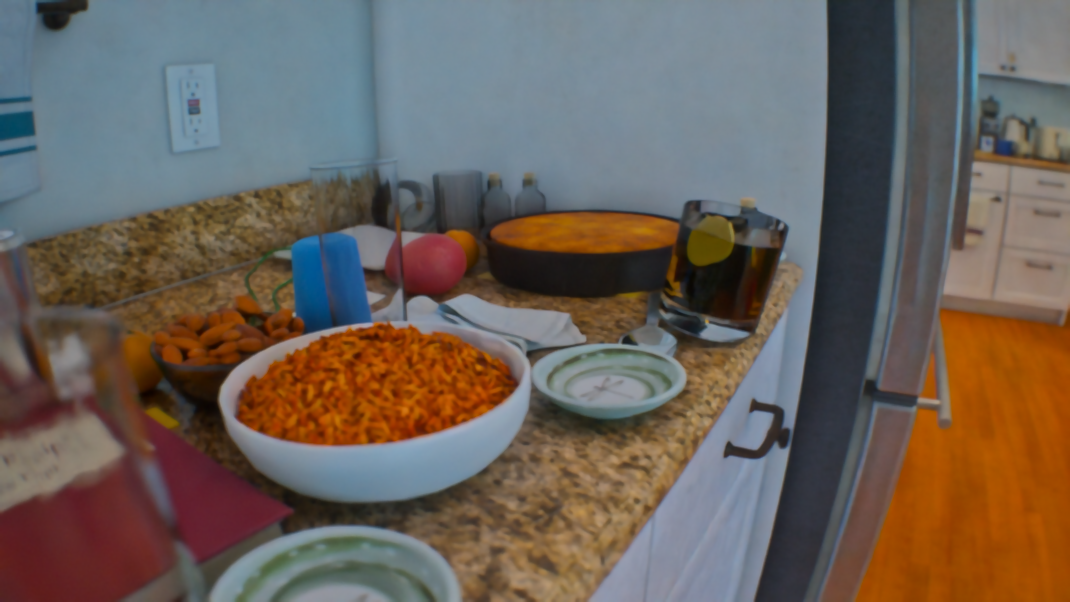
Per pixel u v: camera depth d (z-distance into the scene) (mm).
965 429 1884
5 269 326
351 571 245
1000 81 2975
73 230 591
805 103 676
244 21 747
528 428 384
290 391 304
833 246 749
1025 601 1089
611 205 840
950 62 608
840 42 667
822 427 823
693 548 517
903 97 657
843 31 661
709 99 732
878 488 802
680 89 745
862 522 828
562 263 617
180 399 420
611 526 295
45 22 515
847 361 781
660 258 629
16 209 540
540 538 282
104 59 594
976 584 1187
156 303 644
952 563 1278
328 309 465
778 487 837
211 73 719
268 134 822
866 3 635
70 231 587
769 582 937
